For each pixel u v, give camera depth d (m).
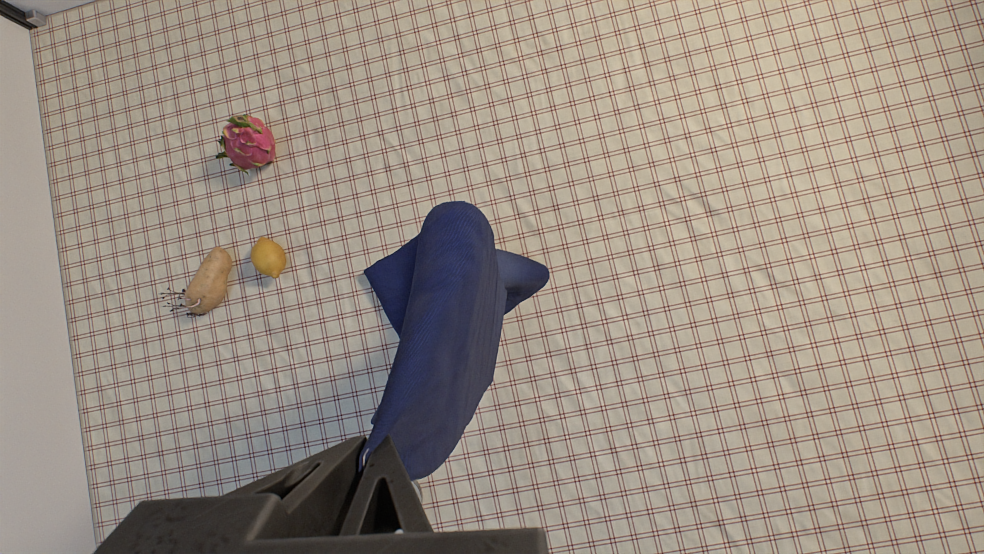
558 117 0.573
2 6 0.618
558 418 0.547
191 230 0.616
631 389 0.541
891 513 0.502
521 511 0.544
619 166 0.561
